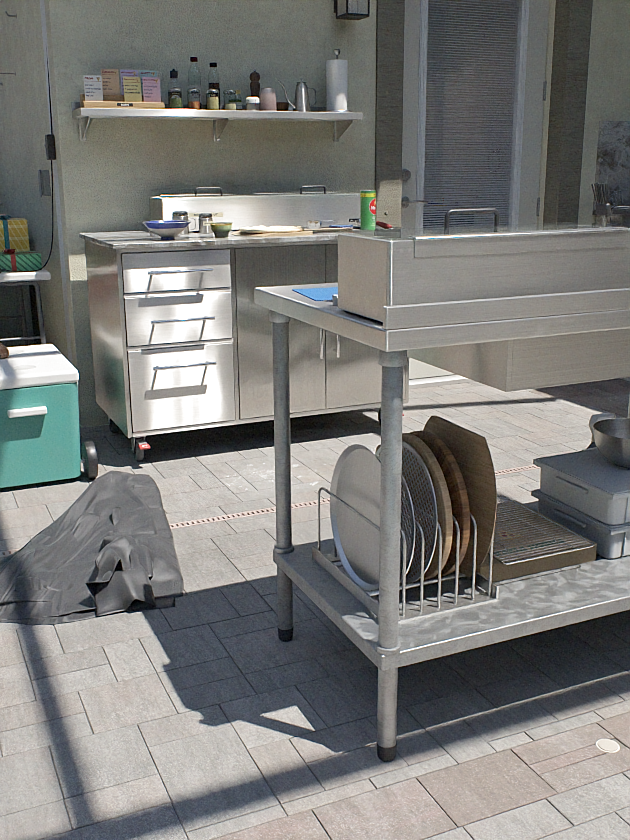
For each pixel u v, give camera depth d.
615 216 5.131
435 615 1.989
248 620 2.502
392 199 4.734
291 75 4.383
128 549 2.722
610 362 1.966
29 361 3.644
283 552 2.310
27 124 4.869
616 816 1.738
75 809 1.769
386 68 4.549
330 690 2.164
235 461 3.854
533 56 5.029
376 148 4.633
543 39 5.029
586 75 5.032
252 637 2.411
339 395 4.068
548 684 2.182
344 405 4.090
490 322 1.696
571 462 2.432
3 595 2.605
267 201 4.174
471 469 2.057
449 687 2.172
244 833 1.702
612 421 2.492
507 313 1.706
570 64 4.974
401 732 2.001
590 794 1.800
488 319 1.692
